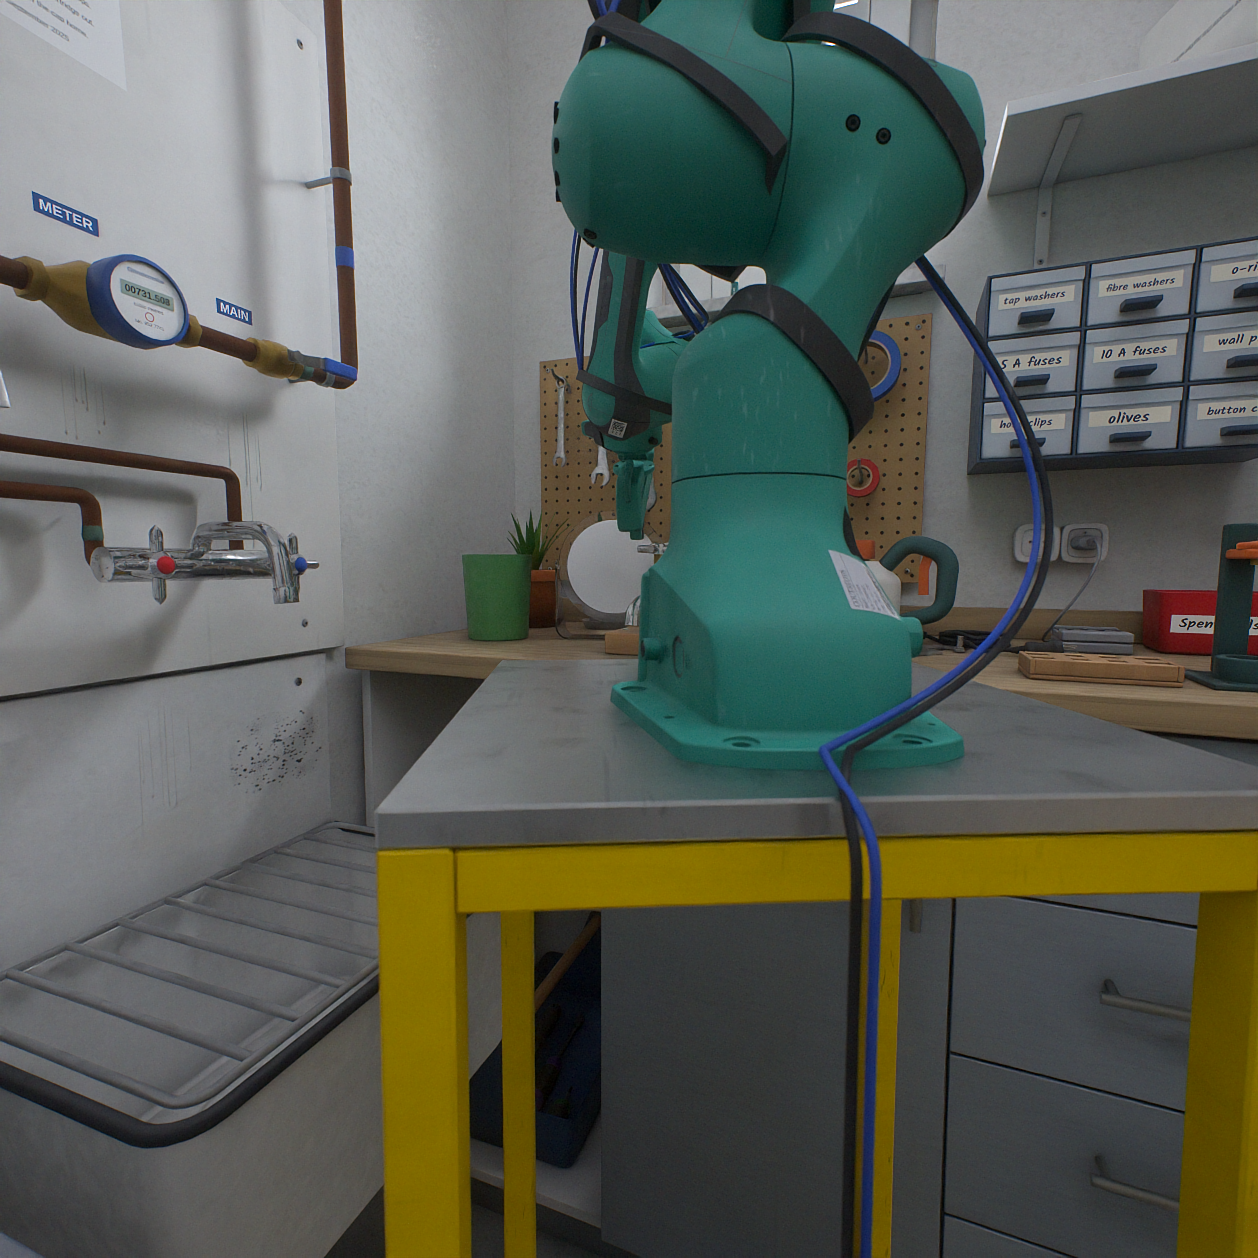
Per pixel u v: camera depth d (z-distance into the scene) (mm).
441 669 921
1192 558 1030
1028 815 266
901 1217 770
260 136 840
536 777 284
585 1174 1003
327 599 959
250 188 830
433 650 946
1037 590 361
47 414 643
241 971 845
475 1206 1068
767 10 413
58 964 670
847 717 315
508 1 1354
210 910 721
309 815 952
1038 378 932
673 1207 876
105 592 694
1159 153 977
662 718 352
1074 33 1029
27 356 628
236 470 823
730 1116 836
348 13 986
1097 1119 689
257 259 841
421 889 251
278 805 904
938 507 1149
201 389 779
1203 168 988
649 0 470
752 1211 836
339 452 993
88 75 669
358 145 1010
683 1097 857
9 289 615
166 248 739
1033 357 952
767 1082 814
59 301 593
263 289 849
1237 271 866
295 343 895
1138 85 841
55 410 649
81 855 689
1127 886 273
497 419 1374
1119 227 1028
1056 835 270
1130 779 285
